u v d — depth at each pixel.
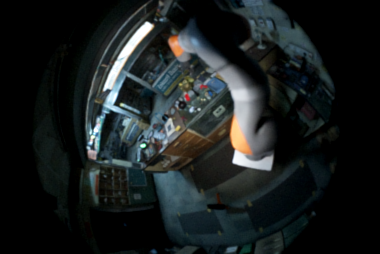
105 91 1.608
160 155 1.198
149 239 1.351
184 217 1.405
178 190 1.800
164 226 1.599
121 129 6.918
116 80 2.197
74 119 0.553
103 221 1.524
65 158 0.599
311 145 0.377
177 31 1.710
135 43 1.558
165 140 1.105
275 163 0.800
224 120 1.110
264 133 0.233
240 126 0.269
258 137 0.247
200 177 1.574
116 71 1.944
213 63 0.173
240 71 0.152
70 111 0.449
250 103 0.196
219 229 0.873
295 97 0.408
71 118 0.501
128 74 2.275
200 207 1.315
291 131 0.710
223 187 1.223
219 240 0.727
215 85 0.840
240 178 1.101
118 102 3.237
